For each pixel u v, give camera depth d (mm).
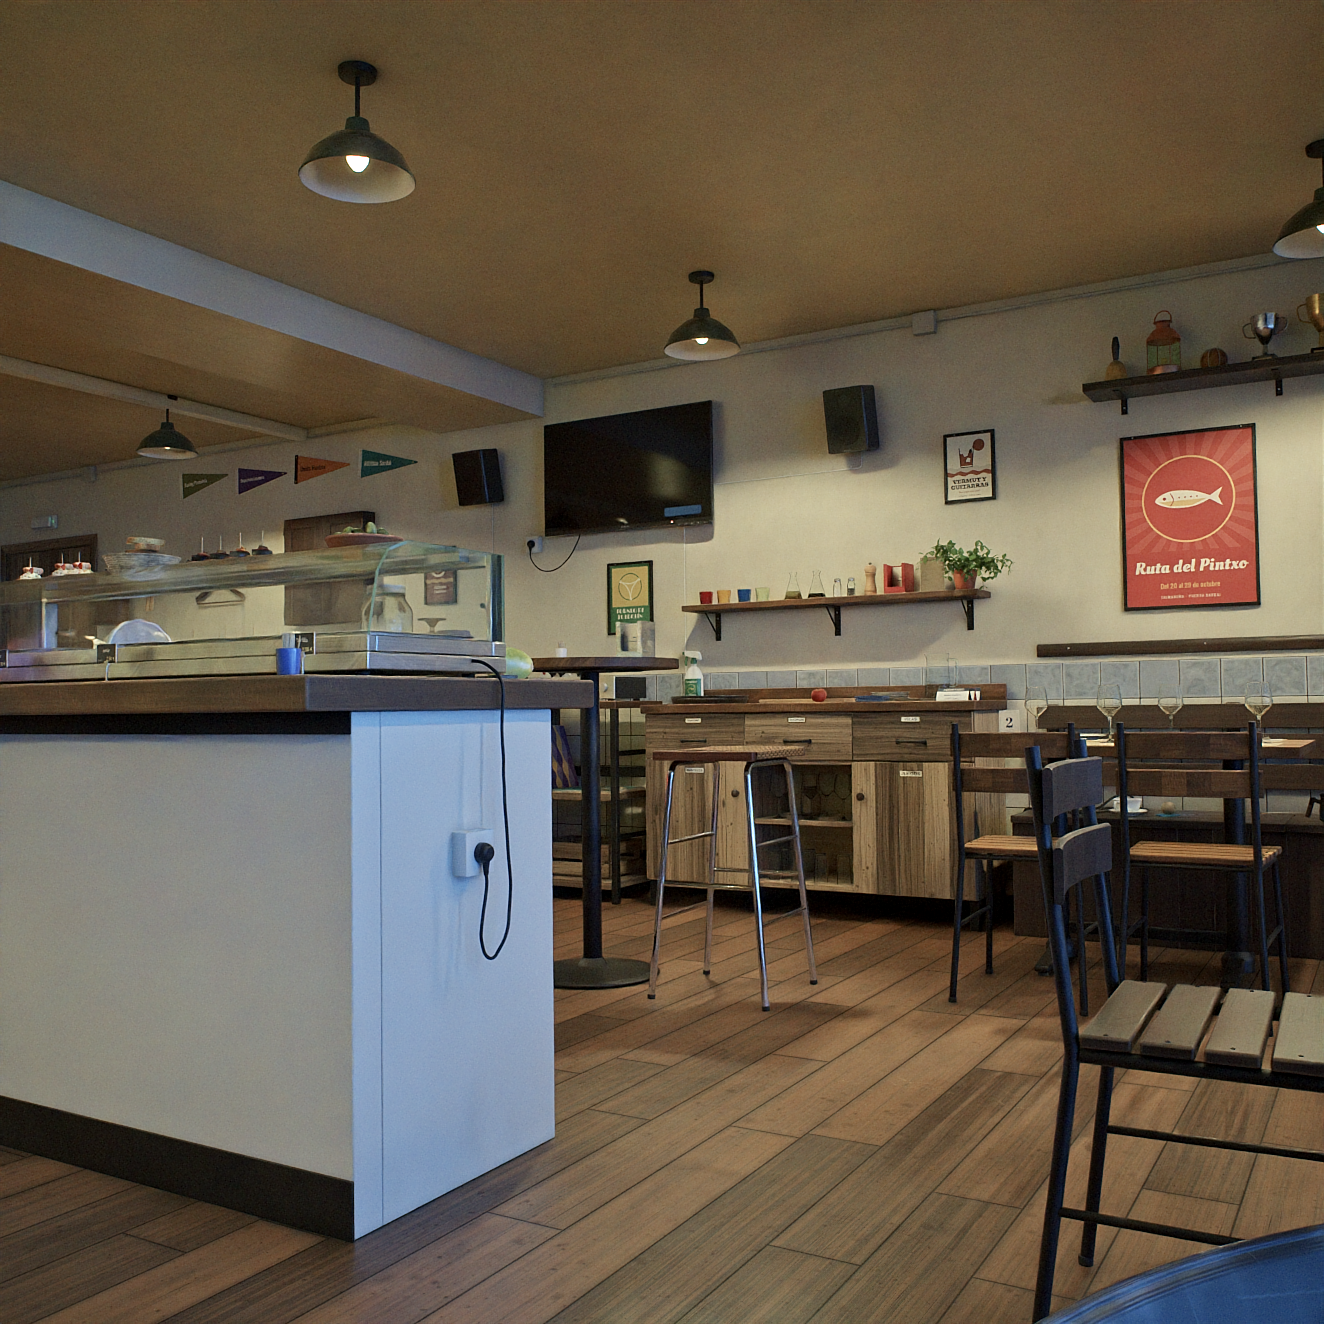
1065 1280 1937
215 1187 2277
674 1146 2552
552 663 3959
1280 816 4607
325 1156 2150
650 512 6081
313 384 5828
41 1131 2538
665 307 5403
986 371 5379
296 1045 2191
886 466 5596
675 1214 2210
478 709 2441
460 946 2371
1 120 3620
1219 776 3428
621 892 6065
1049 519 5230
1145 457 5035
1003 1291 1904
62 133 3707
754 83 3465
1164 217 4463
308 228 4465
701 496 5941
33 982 2572
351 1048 2126
